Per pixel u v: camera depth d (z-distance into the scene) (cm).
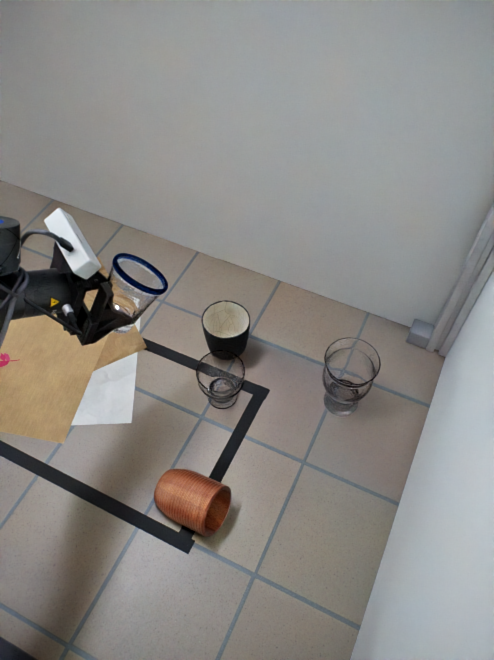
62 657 77.2
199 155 100.2
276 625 79.7
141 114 98.8
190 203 111.2
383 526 87.8
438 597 42.5
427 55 69.9
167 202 114.1
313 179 92.9
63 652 77.6
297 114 84.7
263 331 109.7
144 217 121.4
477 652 29.9
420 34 68.4
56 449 95.1
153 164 107.3
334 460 94.2
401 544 71.0
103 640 78.5
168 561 84.6
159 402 100.5
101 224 127.0
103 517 88.4
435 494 60.6
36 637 78.6
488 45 66.0
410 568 58.5
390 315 110.3
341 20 71.3
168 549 85.7
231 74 84.5
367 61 73.8
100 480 92.0
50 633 78.9
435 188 83.9
